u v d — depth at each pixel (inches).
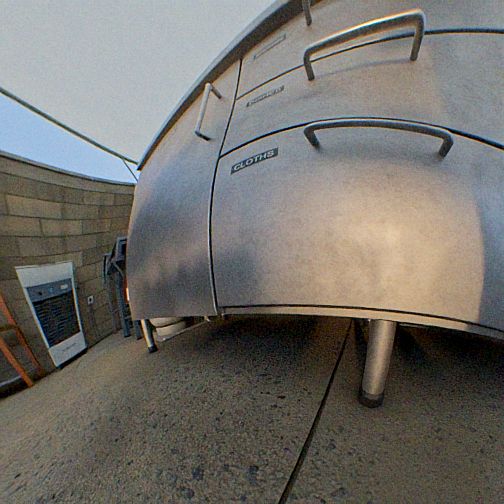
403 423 8.70
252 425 9.06
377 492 5.25
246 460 6.88
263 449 7.58
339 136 3.16
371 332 8.69
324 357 17.02
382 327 8.08
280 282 7.43
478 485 3.46
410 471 5.85
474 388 10.40
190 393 11.41
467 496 3.30
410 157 2.90
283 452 7.48
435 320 6.63
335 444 7.89
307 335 23.20
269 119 2.58
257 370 14.89
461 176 2.27
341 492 5.48
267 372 14.57
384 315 7.38
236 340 22.29
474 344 19.36
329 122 2.00
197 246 7.81
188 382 12.80
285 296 7.65
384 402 10.58
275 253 6.88
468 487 3.73
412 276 5.62
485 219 2.92
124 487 2.50
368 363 9.43
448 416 8.46
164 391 11.25
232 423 9.08
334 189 4.92
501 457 3.92
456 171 2.23
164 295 10.63
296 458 7.17
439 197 3.58
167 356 17.90
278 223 6.21
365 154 3.56
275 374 14.26
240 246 7.16
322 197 5.22
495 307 4.52
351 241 5.79
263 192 5.61
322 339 21.66
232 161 4.72
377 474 6.08
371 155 3.52
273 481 5.99
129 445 5.28
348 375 13.87
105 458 3.03
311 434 8.99
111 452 3.80
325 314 8.26
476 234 3.61
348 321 29.74
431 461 6.01
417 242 4.97
